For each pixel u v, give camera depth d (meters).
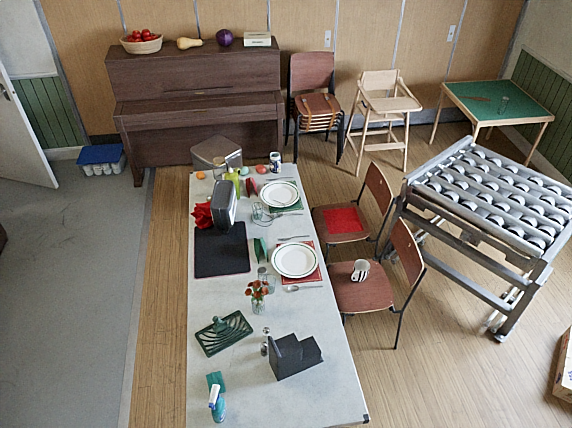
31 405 2.465
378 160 4.326
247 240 2.466
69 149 4.227
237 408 1.758
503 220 2.567
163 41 3.728
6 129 3.562
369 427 2.403
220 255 2.379
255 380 1.849
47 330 2.841
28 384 2.559
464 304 3.033
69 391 2.534
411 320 2.933
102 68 3.797
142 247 3.410
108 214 3.697
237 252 2.396
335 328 2.045
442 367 2.676
